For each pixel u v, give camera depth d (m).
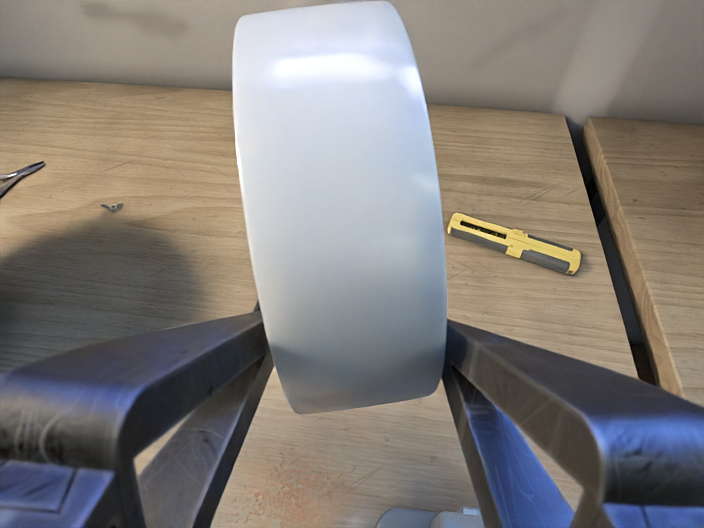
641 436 0.054
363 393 0.112
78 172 0.654
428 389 0.117
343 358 0.099
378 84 0.091
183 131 0.714
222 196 0.622
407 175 0.088
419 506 0.385
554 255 0.538
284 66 0.094
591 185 0.793
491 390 0.087
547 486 0.087
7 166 0.664
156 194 0.625
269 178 0.087
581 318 0.500
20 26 0.740
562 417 0.062
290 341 0.095
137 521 0.060
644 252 0.558
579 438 0.058
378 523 0.366
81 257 0.556
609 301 0.514
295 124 0.089
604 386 0.069
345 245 0.089
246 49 0.097
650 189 0.629
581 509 0.057
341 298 0.092
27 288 0.527
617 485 0.052
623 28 0.626
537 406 0.069
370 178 0.088
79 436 0.054
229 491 0.393
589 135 0.728
